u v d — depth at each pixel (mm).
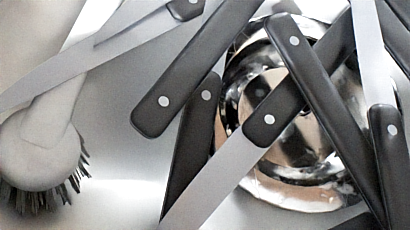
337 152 330
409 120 356
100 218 336
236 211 336
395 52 355
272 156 365
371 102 337
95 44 332
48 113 321
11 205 339
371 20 361
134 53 376
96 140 354
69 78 326
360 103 366
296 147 367
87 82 368
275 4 388
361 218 326
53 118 320
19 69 372
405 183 316
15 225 335
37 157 314
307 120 373
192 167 325
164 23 352
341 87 376
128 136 354
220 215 336
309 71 342
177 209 312
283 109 339
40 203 340
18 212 338
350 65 373
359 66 346
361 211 336
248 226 333
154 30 349
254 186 340
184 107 337
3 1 391
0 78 370
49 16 387
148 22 350
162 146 352
